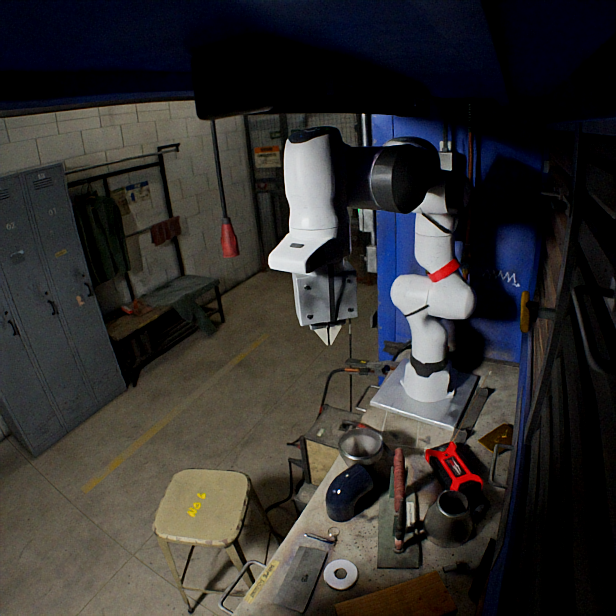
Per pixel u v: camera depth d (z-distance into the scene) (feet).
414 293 3.535
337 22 0.838
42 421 7.323
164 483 6.697
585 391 1.142
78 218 8.321
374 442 3.228
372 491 3.006
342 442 3.199
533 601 0.991
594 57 0.987
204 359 10.706
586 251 1.327
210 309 12.657
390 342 5.049
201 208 13.194
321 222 1.666
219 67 0.951
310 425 8.009
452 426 3.514
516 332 4.209
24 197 6.442
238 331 12.075
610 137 1.300
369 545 2.550
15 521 5.669
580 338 1.426
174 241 12.229
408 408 3.822
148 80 1.109
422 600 1.879
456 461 3.014
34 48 0.630
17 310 6.653
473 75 1.818
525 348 3.200
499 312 4.220
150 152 10.815
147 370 10.353
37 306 7.063
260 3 0.649
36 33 0.564
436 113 3.667
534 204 3.572
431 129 3.764
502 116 3.370
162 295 11.196
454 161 3.642
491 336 4.383
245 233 15.613
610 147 0.999
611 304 0.905
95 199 8.736
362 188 1.753
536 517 1.339
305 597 2.195
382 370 4.733
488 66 1.104
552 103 2.275
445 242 3.213
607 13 0.696
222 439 7.772
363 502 2.914
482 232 3.960
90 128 8.844
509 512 1.818
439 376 3.797
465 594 2.097
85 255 8.818
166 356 10.987
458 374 4.243
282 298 14.112
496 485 2.155
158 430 8.083
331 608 2.127
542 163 3.174
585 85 1.136
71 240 7.608
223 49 0.924
